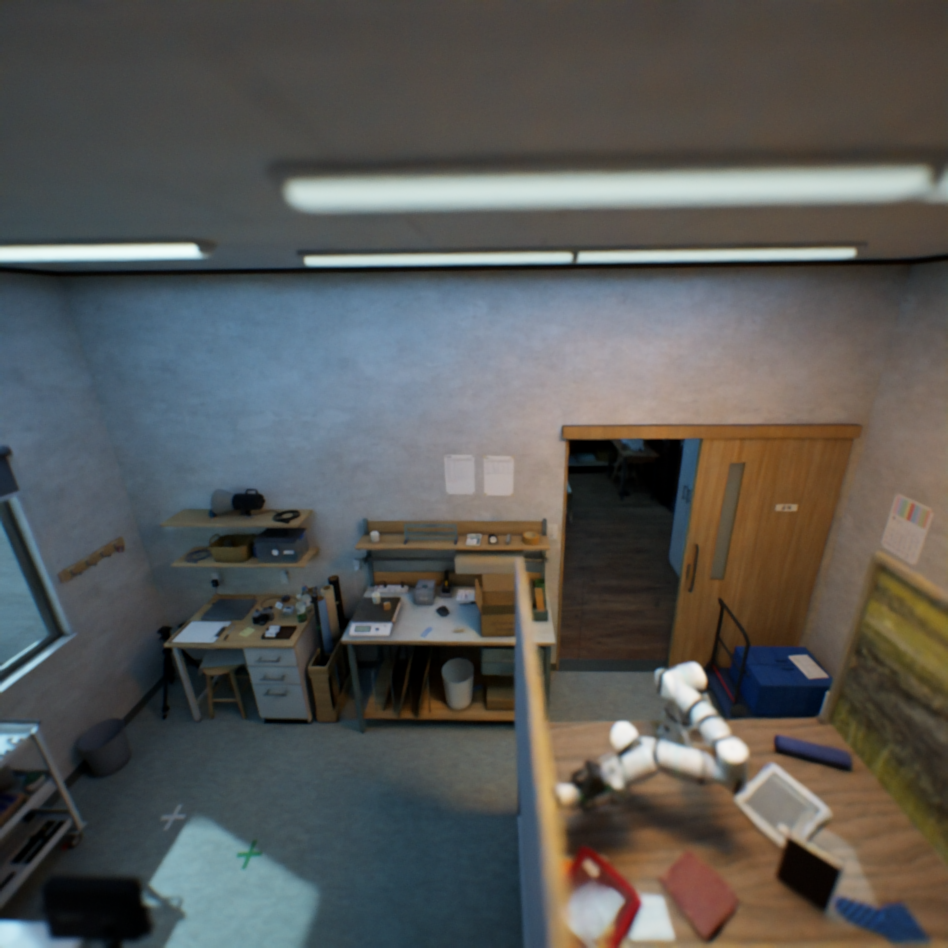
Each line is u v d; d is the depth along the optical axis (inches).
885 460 110.57
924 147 29.74
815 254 75.97
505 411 117.31
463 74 19.84
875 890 63.05
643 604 177.33
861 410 114.73
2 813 85.80
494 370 113.84
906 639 71.83
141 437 122.46
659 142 28.29
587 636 160.39
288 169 31.63
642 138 27.58
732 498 122.27
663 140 27.95
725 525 125.04
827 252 75.79
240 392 117.52
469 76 20.01
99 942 83.74
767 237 67.90
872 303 106.20
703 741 84.95
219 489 122.20
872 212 50.44
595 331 110.01
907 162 30.50
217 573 135.30
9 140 26.75
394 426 119.49
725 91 21.68
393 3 15.20
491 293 107.73
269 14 15.69
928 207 48.17
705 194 33.17
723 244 74.63
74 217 48.26
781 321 108.08
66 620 110.05
